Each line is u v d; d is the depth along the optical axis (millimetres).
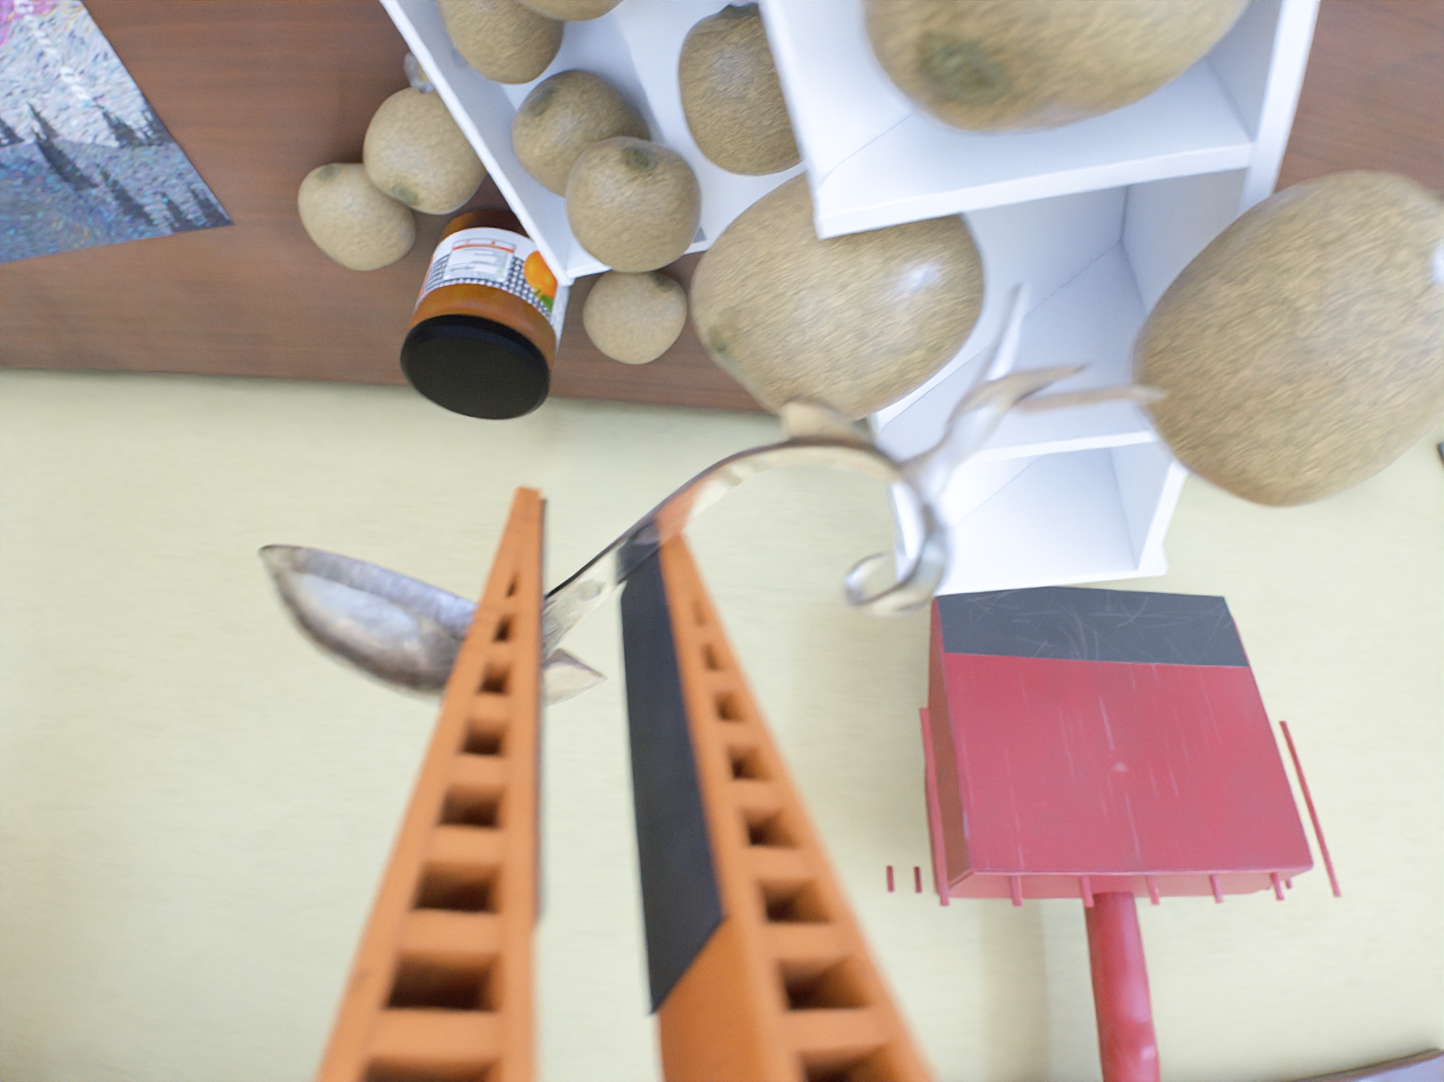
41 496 447
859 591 87
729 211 297
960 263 129
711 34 213
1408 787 419
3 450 460
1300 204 93
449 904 75
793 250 127
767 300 128
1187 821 329
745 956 72
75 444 467
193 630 415
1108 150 108
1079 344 175
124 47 290
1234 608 470
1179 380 104
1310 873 392
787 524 476
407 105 294
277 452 475
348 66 304
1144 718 358
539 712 90
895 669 435
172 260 396
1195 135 105
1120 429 162
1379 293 86
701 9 231
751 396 482
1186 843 323
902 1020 72
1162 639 385
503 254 351
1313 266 90
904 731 418
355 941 348
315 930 349
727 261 134
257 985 334
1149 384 109
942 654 371
